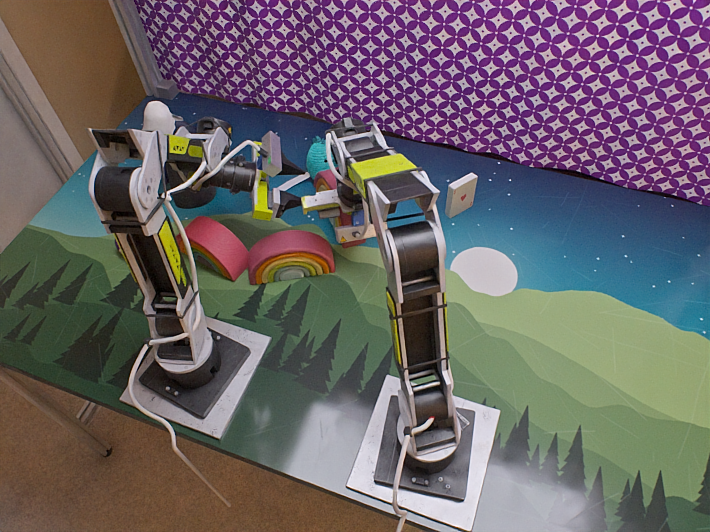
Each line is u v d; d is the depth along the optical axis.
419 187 0.615
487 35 1.063
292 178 1.270
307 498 1.582
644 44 0.977
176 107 1.443
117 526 1.553
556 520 0.822
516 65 1.102
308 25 1.194
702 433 0.889
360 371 0.979
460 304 1.053
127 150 0.756
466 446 0.870
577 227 1.154
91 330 1.049
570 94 1.101
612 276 1.078
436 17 1.072
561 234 1.145
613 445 0.884
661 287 1.059
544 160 1.246
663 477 0.852
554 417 0.916
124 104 2.321
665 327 1.007
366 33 1.155
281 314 1.055
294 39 1.243
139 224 0.705
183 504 1.584
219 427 0.918
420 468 0.852
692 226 1.145
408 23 1.105
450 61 1.144
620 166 1.186
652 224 1.152
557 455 0.879
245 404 0.950
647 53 0.986
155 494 1.603
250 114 1.414
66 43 1.961
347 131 0.894
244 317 1.054
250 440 0.912
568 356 0.981
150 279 0.840
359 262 1.121
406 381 0.742
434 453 0.798
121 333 1.043
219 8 1.237
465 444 0.872
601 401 0.929
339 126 0.895
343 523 1.539
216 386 0.946
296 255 1.043
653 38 0.963
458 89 1.191
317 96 1.341
